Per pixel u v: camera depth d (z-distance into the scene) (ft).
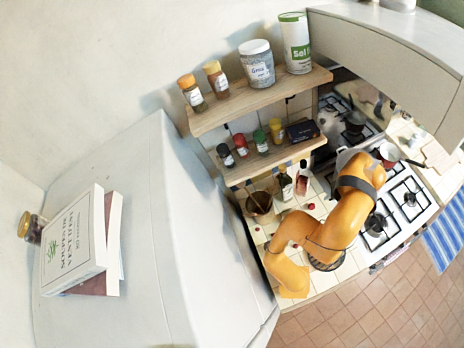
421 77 0.599
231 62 1.481
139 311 0.637
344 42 1.053
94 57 1.051
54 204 1.351
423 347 1.780
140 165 1.163
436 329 1.880
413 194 2.306
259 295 1.851
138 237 0.859
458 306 1.794
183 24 1.120
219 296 0.915
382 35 0.702
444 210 3.694
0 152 1.086
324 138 1.926
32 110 1.061
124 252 0.832
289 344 3.601
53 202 1.379
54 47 0.824
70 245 0.701
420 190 2.235
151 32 1.089
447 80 0.438
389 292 3.401
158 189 0.994
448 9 0.587
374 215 2.400
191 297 0.664
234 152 2.204
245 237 2.881
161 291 0.673
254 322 1.204
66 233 0.759
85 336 0.583
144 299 0.666
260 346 1.015
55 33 0.751
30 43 0.675
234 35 1.295
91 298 0.719
